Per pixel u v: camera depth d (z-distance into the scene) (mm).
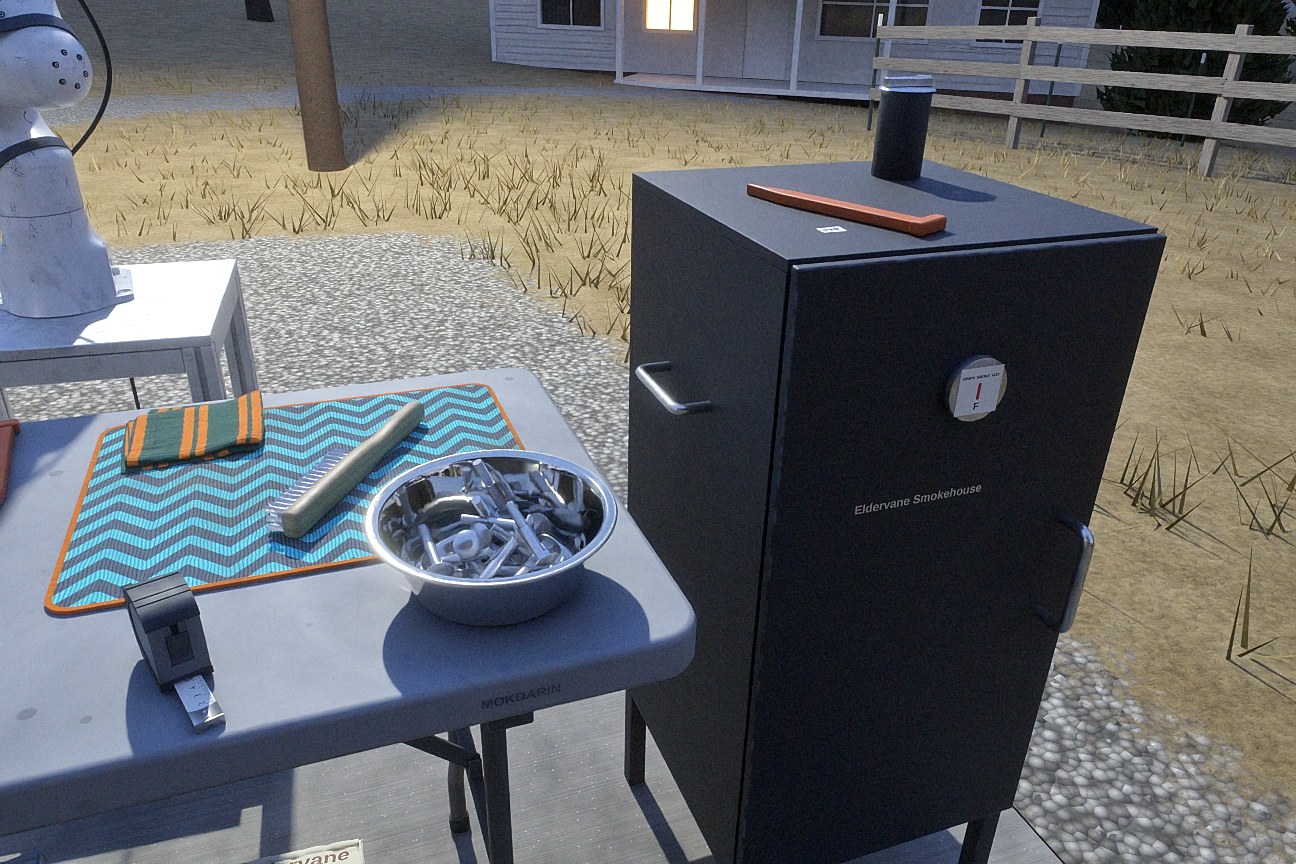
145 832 1457
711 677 1120
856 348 852
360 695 684
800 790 1099
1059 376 958
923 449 935
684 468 1110
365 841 1451
